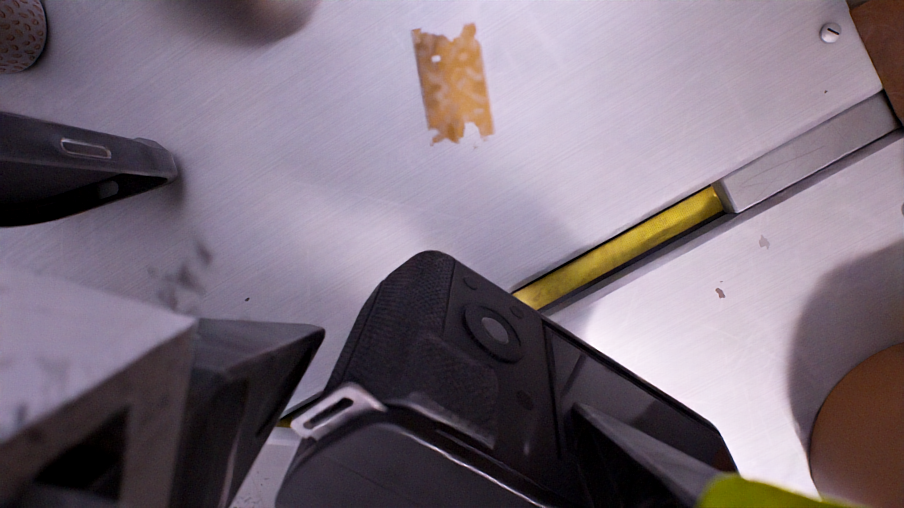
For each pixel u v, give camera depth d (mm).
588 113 195
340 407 88
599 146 196
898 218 194
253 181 206
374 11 194
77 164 146
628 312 205
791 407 206
